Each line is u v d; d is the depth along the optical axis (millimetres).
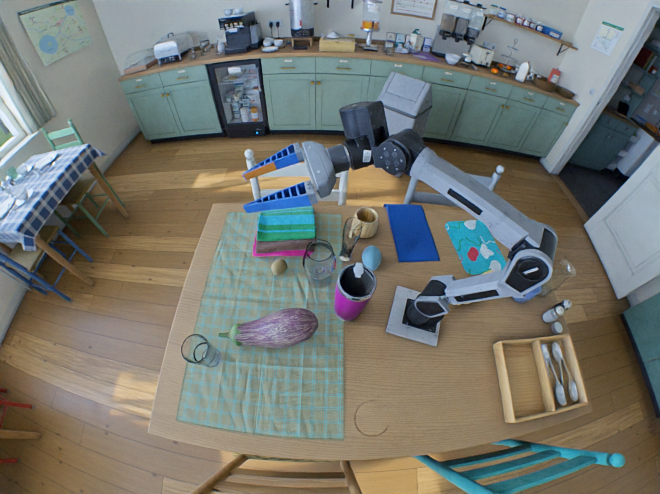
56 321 1300
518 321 654
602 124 2041
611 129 2054
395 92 1707
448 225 879
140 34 1939
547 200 2125
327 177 408
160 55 1837
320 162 432
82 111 1862
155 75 1905
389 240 836
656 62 1421
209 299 697
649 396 930
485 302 697
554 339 591
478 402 527
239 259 784
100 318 1354
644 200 1222
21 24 956
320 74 2004
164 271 1594
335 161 431
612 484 685
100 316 1362
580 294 1479
